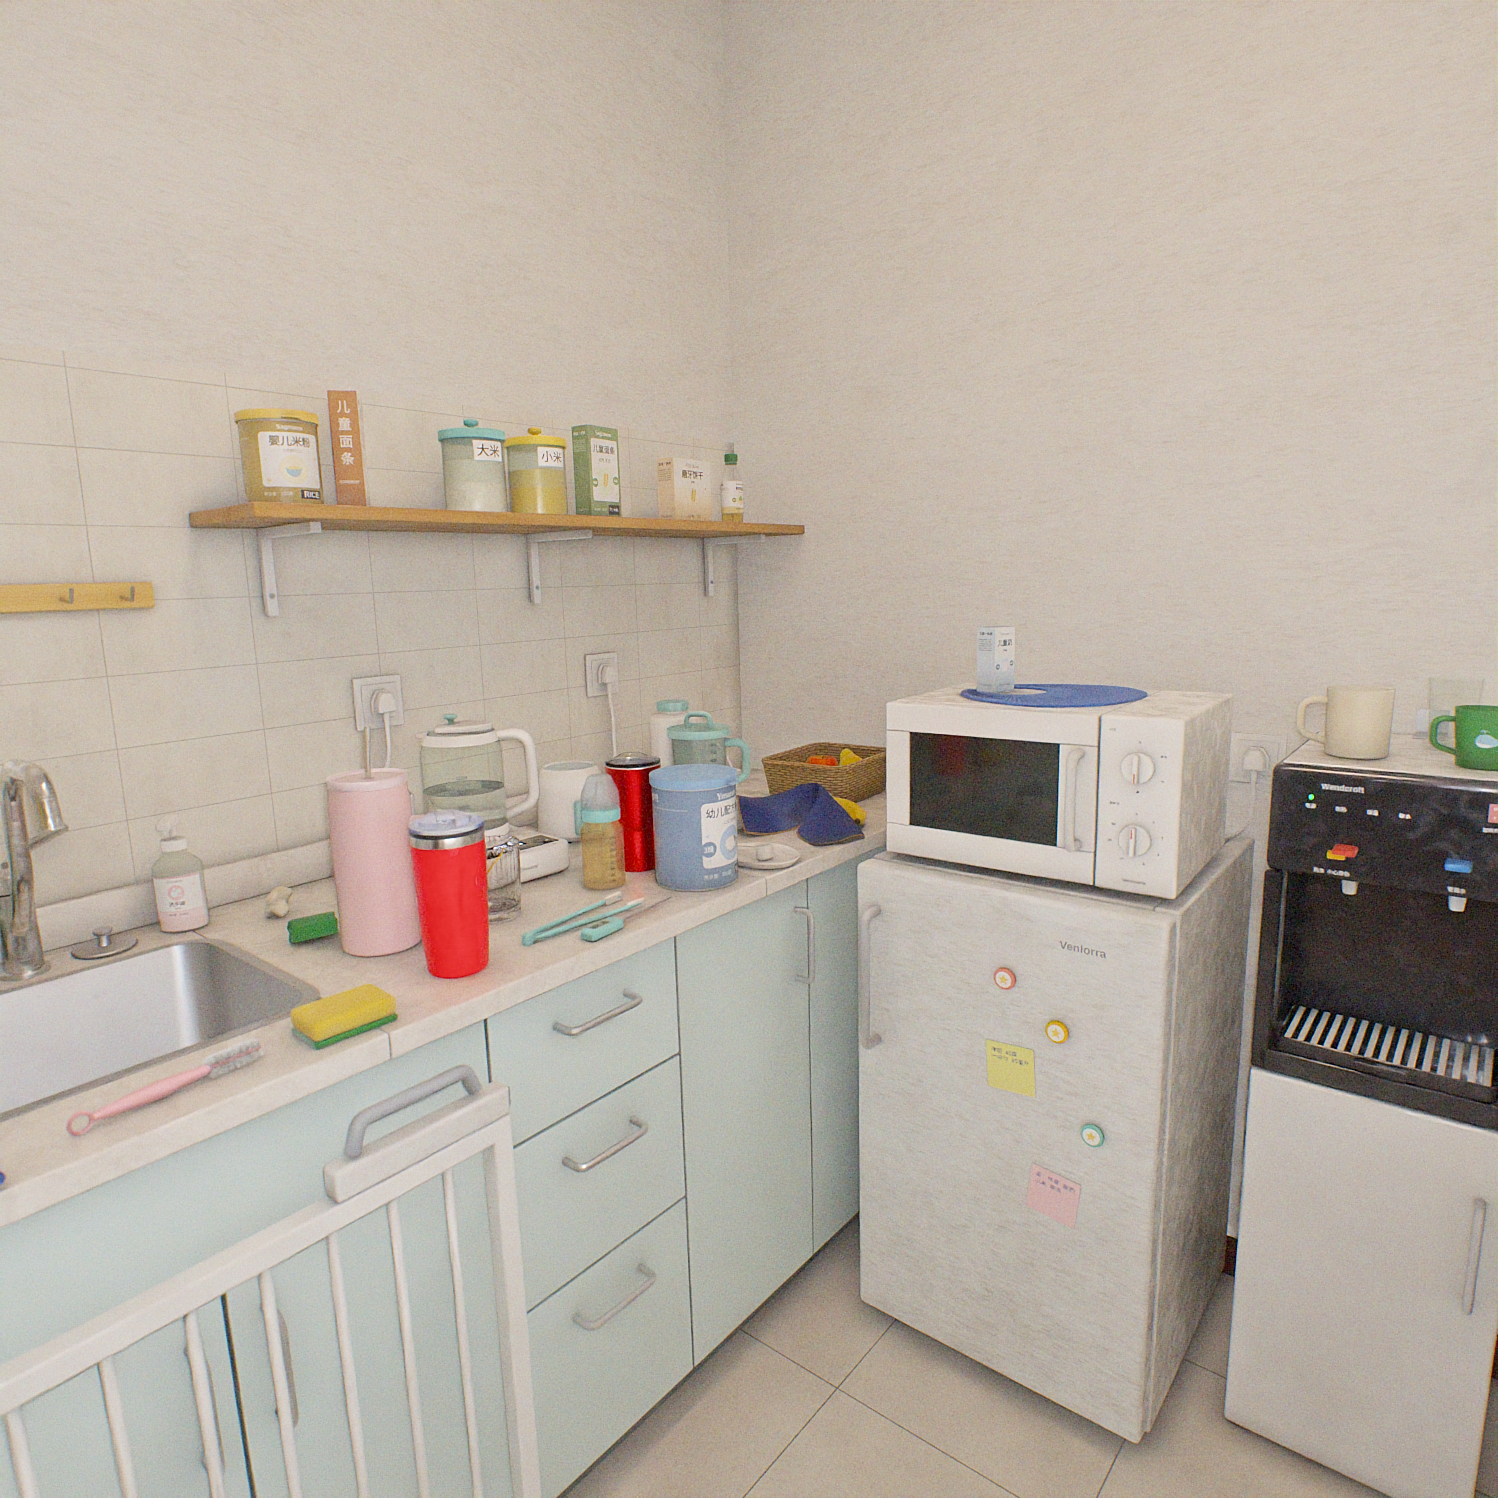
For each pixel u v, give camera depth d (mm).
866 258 1938
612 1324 1315
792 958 1575
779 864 1498
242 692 1419
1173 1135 1349
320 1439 984
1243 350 1538
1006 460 1816
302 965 1172
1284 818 1278
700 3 2018
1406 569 1443
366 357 1521
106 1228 811
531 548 1786
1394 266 1396
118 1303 823
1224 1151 1643
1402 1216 1253
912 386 1917
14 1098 1111
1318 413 1485
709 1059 1429
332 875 1535
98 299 1233
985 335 1806
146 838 1335
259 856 1445
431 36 1556
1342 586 1500
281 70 1381
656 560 2063
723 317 2160
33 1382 705
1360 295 1428
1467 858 1155
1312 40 1416
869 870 1514
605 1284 1297
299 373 1442
